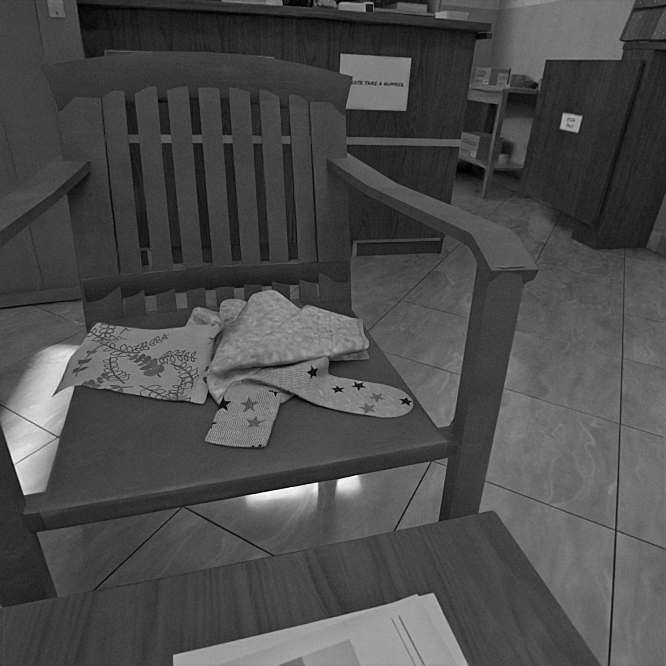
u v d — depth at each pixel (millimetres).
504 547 430
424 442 571
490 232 521
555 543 964
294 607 374
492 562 416
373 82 1974
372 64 1940
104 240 759
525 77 3553
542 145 3064
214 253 826
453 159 2215
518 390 1431
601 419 1325
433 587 394
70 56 1455
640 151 2416
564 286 2160
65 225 1690
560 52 3274
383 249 2390
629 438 1259
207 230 2116
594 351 1656
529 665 343
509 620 372
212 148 775
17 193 615
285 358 648
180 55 714
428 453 574
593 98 2565
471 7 3853
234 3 1660
